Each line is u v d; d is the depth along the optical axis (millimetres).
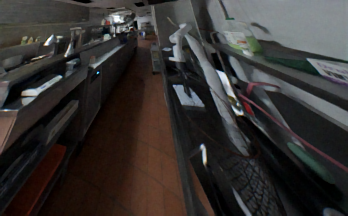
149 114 1478
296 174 483
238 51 587
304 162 562
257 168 538
